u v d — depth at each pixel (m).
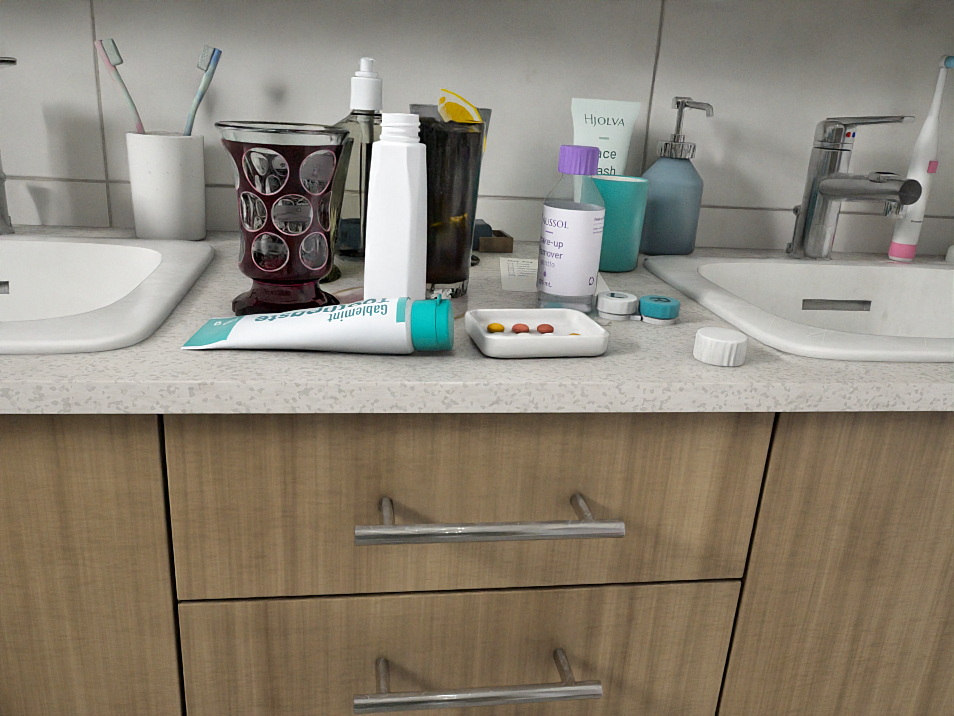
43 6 0.783
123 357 0.475
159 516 0.489
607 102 0.854
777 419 0.536
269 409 0.458
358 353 0.509
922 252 1.026
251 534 0.502
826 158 0.876
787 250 0.967
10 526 0.476
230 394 0.451
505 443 0.508
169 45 0.812
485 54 0.862
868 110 0.950
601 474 0.527
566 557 0.545
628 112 0.858
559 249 0.606
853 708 0.637
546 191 0.923
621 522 0.494
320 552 0.514
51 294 0.746
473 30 0.852
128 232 0.839
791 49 0.911
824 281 0.870
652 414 0.518
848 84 0.935
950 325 0.898
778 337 0.579
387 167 0.530
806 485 0.556
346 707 0.559
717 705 0.619
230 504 0.493
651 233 0.881
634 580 0.560
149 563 0.498
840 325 0.885
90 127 0.827
